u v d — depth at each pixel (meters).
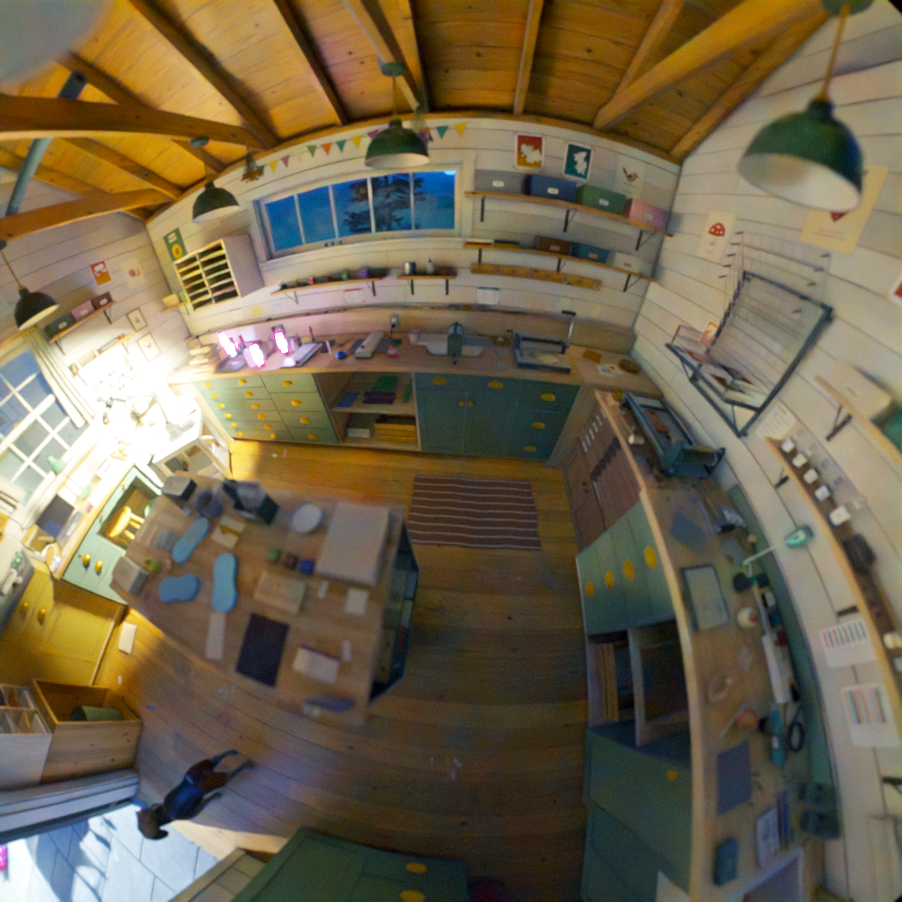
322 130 0.851
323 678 0.500
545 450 1.962
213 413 2.027
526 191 1.080
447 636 1.267
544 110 0.698
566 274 1.475
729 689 0.307
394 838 0.454
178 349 1.894
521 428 1.818
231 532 0.769
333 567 0.654
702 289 0.901
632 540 0.951
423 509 1.842
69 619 0.545
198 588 0.615
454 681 1.092
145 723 0.553
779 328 0.450
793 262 0.337
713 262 0.772
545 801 0.574
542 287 1.597
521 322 1.745
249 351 1.571
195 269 1.384
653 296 1.356
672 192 0.829
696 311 0.988
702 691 0.361
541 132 0.791
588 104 0.572
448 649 1.216
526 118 0.736
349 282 1.552
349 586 0.686
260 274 1.596
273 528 0.803
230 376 1.640
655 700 0.591
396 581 1.059
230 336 1.965
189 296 1.426
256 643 0.534
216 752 0.612
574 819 0.466
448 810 0.583
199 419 1.693
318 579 0.694
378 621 0.621
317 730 0.853
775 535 0.541
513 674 1.103
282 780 0.605
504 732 0.883
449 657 1.185
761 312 0.525
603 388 1.435
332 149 0.930
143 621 1.028
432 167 1.080
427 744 0.850
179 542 0.703
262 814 0.425
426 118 0.796
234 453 2.244
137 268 1.134
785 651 0.321
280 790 0.559
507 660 1.160
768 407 0.616
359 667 0.531
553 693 1.005
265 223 1.319
